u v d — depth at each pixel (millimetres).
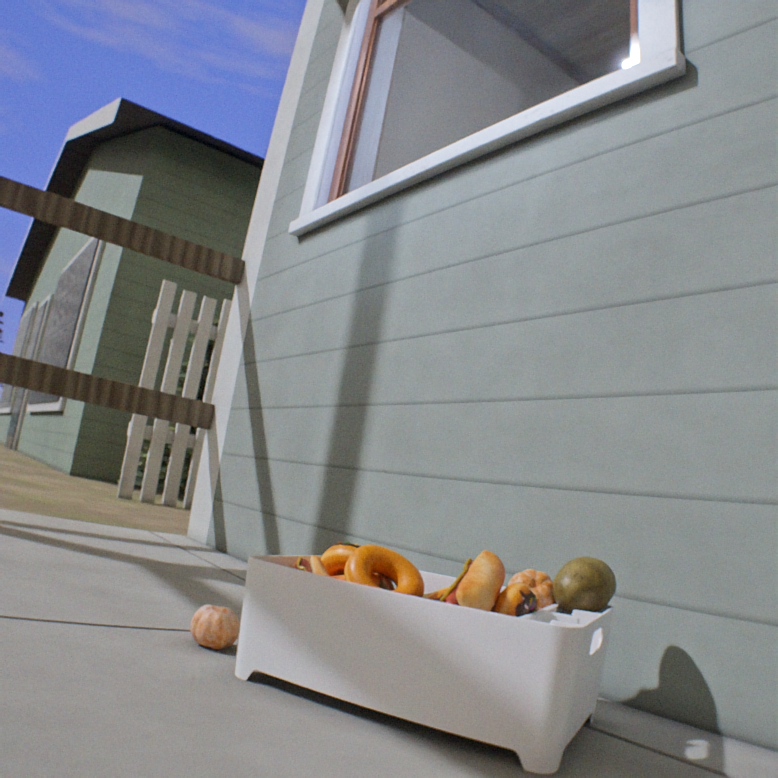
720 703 744
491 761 595
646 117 1076
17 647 669
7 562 1109
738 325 863
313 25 2516
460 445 1252
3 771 397
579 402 1055
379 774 531
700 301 920
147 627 894
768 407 802
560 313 1134
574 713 626
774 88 886
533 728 585
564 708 588
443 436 1297
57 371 1948
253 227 2408
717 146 950
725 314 883
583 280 1110
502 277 1275
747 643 741
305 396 1773
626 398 985
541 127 1268
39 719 499
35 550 1299
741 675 735
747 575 767
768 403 803
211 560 1725
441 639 646
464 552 1172
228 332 2338
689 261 950
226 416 2168
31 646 685
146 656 755
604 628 732
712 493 835
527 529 1073
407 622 666
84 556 1367
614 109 1140
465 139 1425
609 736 705
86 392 2001
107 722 530
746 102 922
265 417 1934
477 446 1215
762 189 874
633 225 1050
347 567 793
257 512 1832
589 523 980
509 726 595
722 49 975
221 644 845
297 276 1998
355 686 677
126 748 487
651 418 941
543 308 1169
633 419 966
